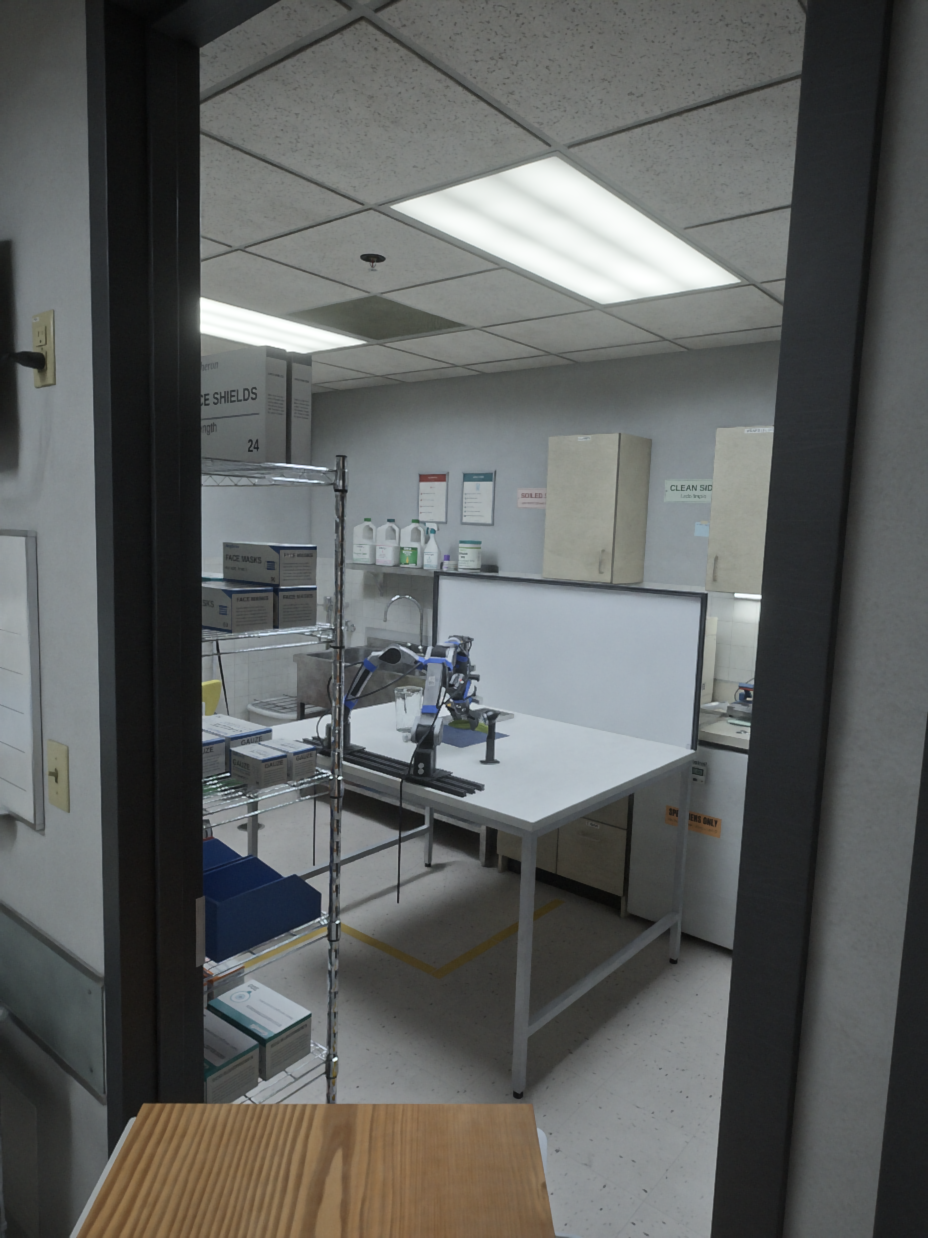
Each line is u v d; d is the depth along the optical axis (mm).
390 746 3067
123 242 1161
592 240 2452
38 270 1309
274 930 1730
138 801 1269
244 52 1520
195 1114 1257
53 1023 1469
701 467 3871
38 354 1295
